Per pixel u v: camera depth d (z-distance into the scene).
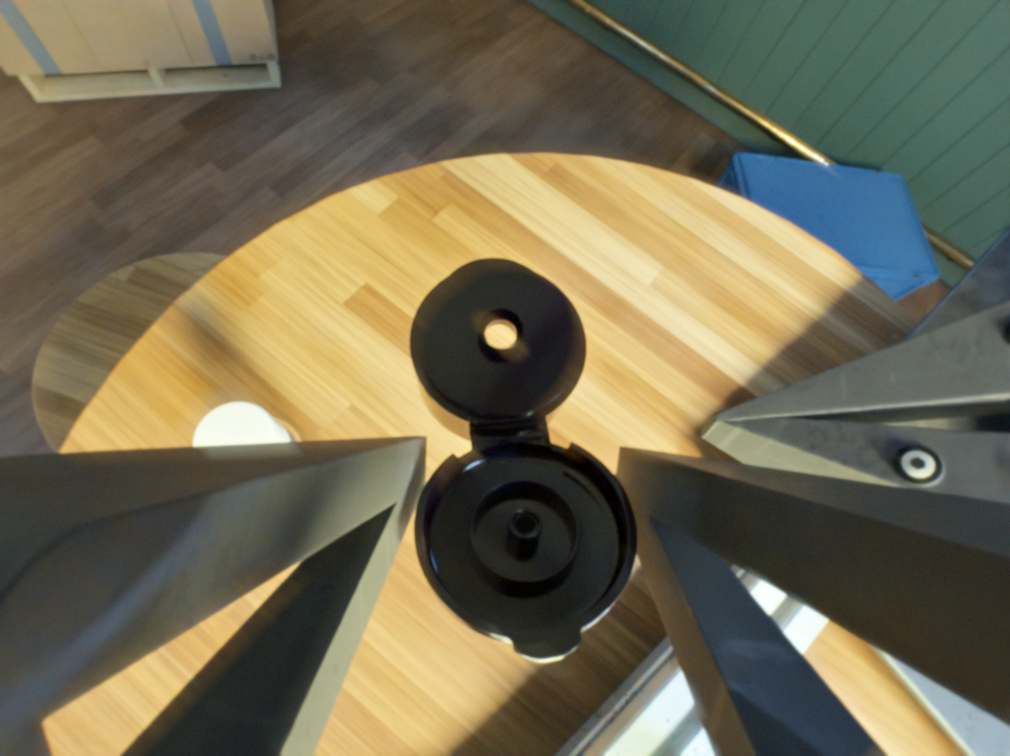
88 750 0.230
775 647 0.062
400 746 0.249
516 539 0.083
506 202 0.384
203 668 0.056
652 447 0.329
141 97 1.653
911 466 0.074
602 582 0.082
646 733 0.232
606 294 0.367
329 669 0.060
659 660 0.267
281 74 1.779
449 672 0.265
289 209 1.581
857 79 1.631
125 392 0.291
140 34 1.471
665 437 0.333
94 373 0.600
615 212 0.397
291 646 0.059
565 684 0.271
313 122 1.721
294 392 0.306
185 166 1.581
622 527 0.086
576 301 0.361
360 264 0.345
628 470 0.092
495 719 0.260
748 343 0.370
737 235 0.408
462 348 0.098
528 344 0.099
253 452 0.055
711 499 0.062
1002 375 0.074
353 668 0.259
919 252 1.489
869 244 1.467
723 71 1.871
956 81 1.479
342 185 1.644
